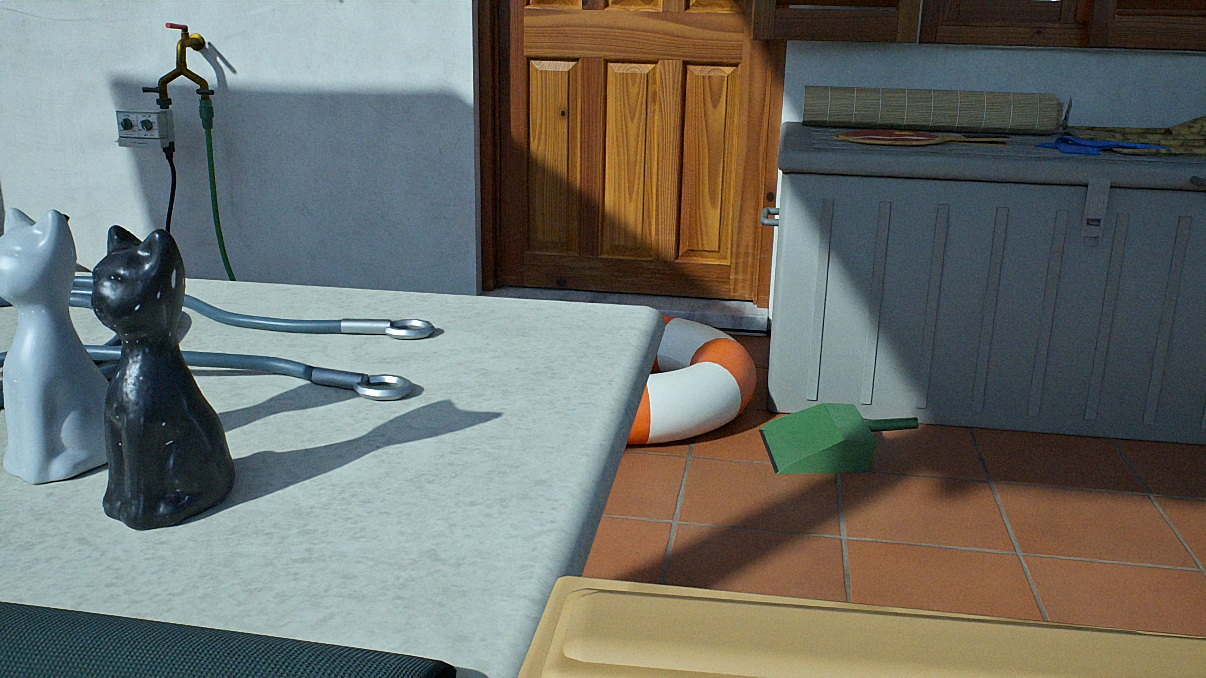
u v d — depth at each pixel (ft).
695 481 7.145
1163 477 7.356
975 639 0.570
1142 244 7.540
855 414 7.709
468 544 1.384
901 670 0.547
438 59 9.927
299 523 1.428
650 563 6.117
